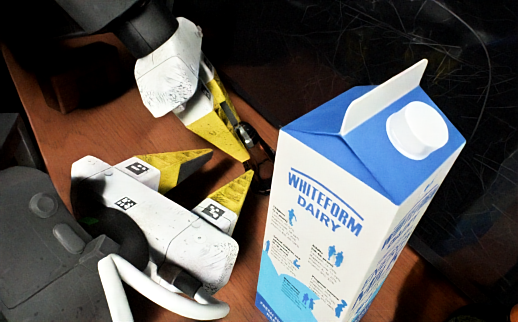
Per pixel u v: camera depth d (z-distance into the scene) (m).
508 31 0.237
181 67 0.274
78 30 0.788
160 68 0.279
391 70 0.316
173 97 0.273
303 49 0.401
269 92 0.486
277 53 0.443
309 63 0.400
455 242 0.322
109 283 0.157
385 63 0.319
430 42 0.280
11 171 0.178
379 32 0.314
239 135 0.368
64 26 0.758
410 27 0.289
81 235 0.178
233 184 0.306
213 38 0.569
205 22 0.573
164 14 0.292
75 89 0.579
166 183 0.300
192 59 0.303
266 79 0.482
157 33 0.289
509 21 0.234
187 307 0.172
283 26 0.417
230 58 0.544
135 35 0.286
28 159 0.955
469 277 0.322
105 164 0.261
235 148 0.356
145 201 0.238
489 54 0.249
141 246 0.216
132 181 0.252
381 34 0.313
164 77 0.275
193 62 0.301
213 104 0.334
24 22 0.771
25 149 0.933
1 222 0.157
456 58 0.268
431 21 0.274
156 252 0.221
